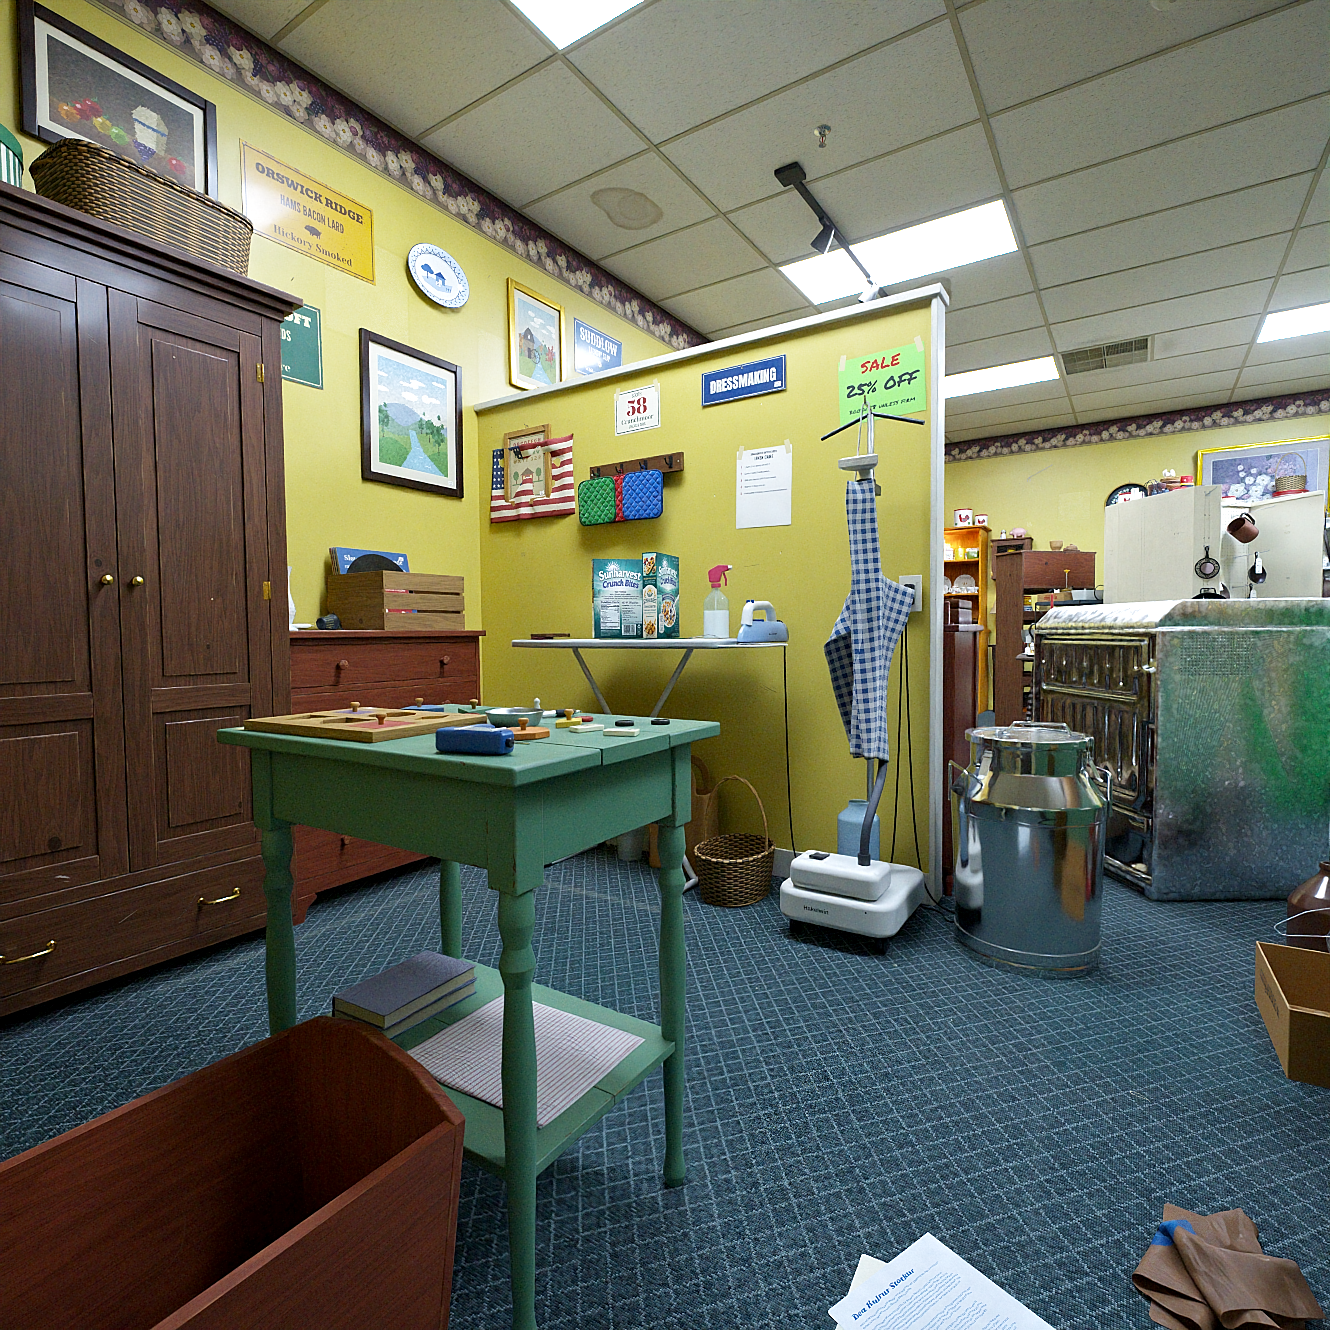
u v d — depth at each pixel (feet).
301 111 8.749
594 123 9.793
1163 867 7.587
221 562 6.406
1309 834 7.600
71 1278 2.436
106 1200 2.536
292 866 6.974
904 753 7.775
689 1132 4.213
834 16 8.123
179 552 6.125
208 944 6.353
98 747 5.660
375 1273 2.326
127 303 5.781
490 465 11.016
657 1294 3.184
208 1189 2.796
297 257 8.736
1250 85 9.222
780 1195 3.736
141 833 5.912
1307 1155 3.982
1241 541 17.689
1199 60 8.807
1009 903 6.102
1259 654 7.516
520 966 2.778
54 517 5.418
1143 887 7.895
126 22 7.240
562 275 12.704
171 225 6.282
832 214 11.985
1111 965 6.247
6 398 5.180
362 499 9.507
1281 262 13.675
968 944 6.437
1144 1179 3.820
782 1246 3.426
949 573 26.760
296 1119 3.096
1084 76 9.045
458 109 9.508
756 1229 3.525
